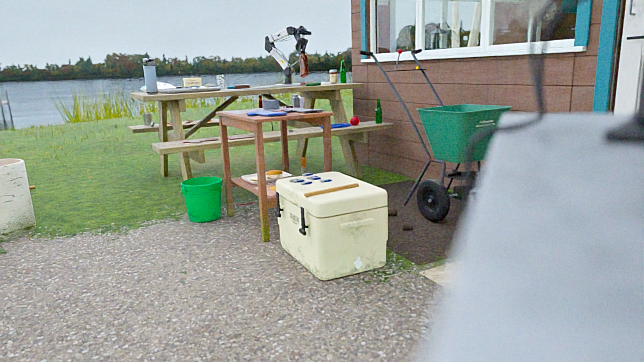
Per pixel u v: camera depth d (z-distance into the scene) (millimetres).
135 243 2622
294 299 1918
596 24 2384
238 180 2965
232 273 2185
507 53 2827
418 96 3632
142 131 4142
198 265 2291
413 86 3668
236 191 3649
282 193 2322
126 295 2014
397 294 1927
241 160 4881
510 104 2893
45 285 2146
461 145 2638
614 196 247
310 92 4405
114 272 2252
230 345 1619
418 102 3642
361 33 4164
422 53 3579
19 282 2190
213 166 4631
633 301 142
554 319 134
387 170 4130
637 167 308
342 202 2013
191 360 1545
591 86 2448
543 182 280
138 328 1752
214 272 2202
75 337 1712
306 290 1991
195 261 2340
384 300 1882
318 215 1987
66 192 3825
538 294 148
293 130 3629
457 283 157
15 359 1598
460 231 2610
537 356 118
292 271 2181
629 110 2302
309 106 4550
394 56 3881
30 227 2888
